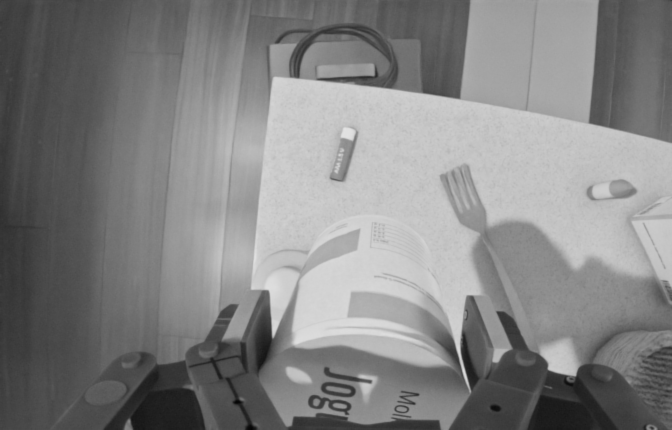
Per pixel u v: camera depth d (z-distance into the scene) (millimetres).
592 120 1305
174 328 1356
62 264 1310
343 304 156
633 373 389
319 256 188
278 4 1217
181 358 1372
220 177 1292
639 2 1246
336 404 164
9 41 1188
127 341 1356
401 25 1241
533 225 449
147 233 1308
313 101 421
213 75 1243
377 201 439
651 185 446
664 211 399
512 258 453
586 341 470
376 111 425
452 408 163
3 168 1253
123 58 1220
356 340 145
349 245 185
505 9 1242
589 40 1264
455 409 163
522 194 443
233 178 1294
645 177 445
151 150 1270
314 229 441
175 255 1322
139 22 1205
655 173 444
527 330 456
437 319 166
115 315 1342
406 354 147
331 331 146
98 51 1212
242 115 1266
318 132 427
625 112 1303
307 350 148
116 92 1236
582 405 125
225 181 1295
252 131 1275
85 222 1294
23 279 1311
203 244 1321
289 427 110
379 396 160
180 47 1224
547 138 435
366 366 152
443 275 453
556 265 456
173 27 1213
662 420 480
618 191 392
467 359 167
